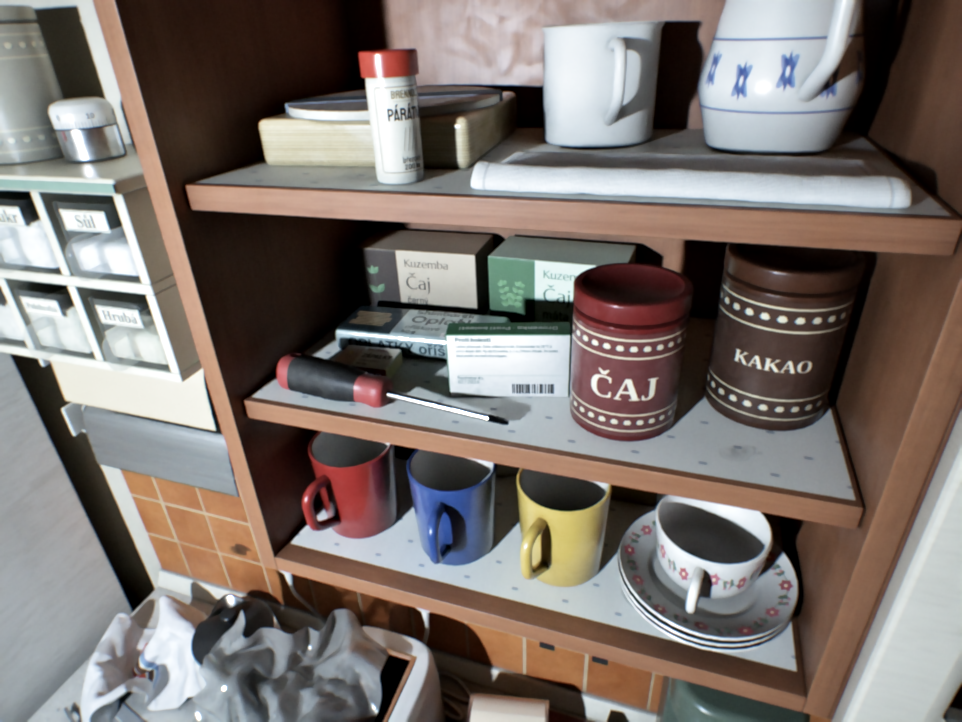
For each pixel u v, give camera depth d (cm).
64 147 65.1
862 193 30.1
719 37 41.5
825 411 46.1
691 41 50.5
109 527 125.4
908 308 34.5
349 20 58.9
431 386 51.8
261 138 45.6
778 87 38.8
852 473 40.0
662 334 39.7
